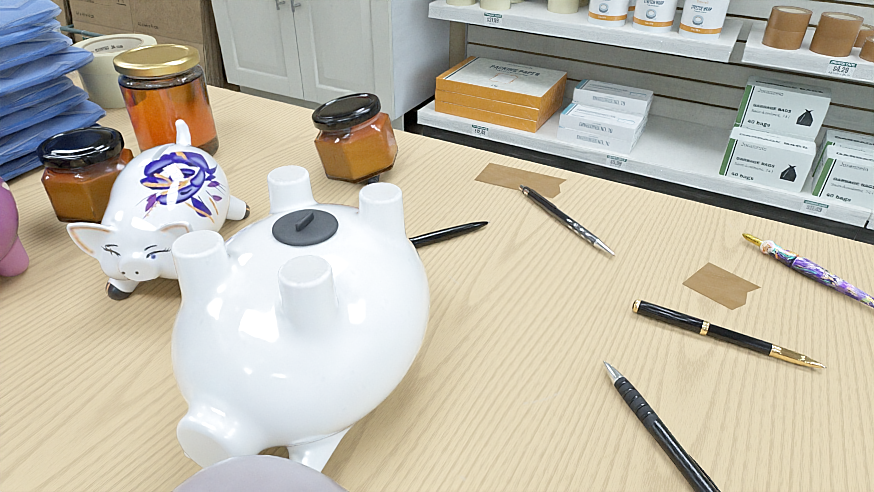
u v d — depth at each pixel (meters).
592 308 0.462
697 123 2.099
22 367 0.402
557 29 1.826
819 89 1.698
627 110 1.940
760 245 0.525
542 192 0.614
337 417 0.302
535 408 0.380
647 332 0.440
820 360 0.418
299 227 0.325
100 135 0.550
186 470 0.338
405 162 0.668
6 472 0.335
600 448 0.355
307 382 0.285
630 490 0.332
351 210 0.362
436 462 0.346
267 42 2.299
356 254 0.321
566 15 1.880
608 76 2.165
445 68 2.460
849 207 1.622
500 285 0.485
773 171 1.687
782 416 0.376
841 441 0.360
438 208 0.585
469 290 0.479
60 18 2.861
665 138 1.986
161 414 0.371
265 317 0.287
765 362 0.416
